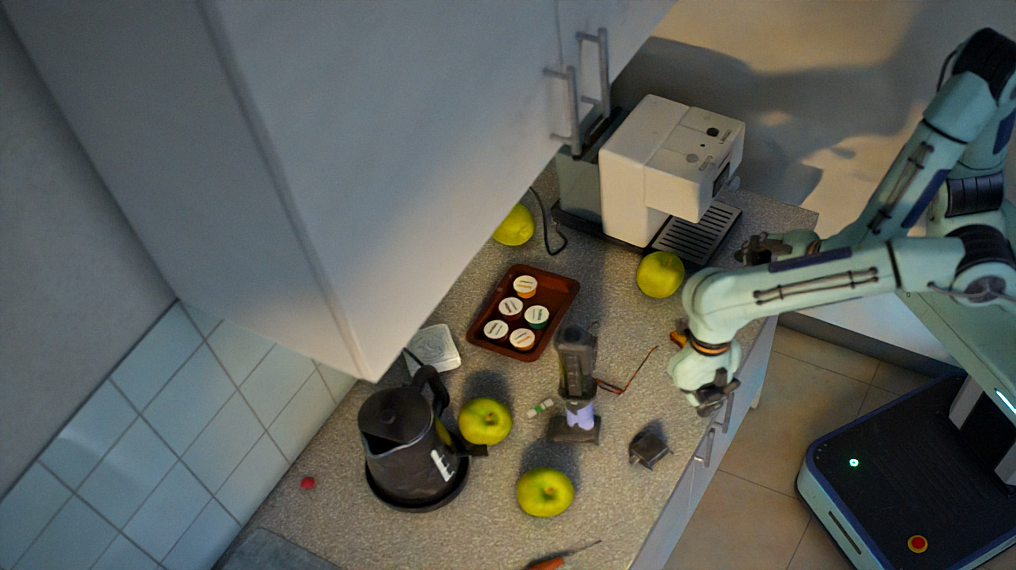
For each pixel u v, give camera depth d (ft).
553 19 4.072
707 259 6.306
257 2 2.472
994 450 7.272
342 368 3.938
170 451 4.633
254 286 3.701
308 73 2.785
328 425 5.908
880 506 7.381
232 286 3.821
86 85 3.049
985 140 4.691
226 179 3.083
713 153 5.788
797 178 7.869
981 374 5.402
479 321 6.192
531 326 6.212
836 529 7.680
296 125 2.832
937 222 5.544
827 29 6.545
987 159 4.903
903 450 7.671
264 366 5.112
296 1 2.608
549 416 5.817
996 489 7.344
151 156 3.231
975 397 7.253
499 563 5.245
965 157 4.966
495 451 5.698
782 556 8.059
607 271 6.480
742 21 6.868
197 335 4.511
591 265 6.524
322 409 5.831
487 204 4.198
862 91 6.822
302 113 2.835
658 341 6.089
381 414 5.016
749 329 6.082
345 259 3.358
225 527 5.325
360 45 2.954
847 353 9.303
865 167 7.392
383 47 3.067
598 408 5.822
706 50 7.262
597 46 4.602
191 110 2.831
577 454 5.637
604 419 5.770
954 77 4.271
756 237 5.476
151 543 4.741
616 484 5.490
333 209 3.176
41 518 3.941
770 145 7.727
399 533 5.410
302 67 2.749
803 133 7.444
